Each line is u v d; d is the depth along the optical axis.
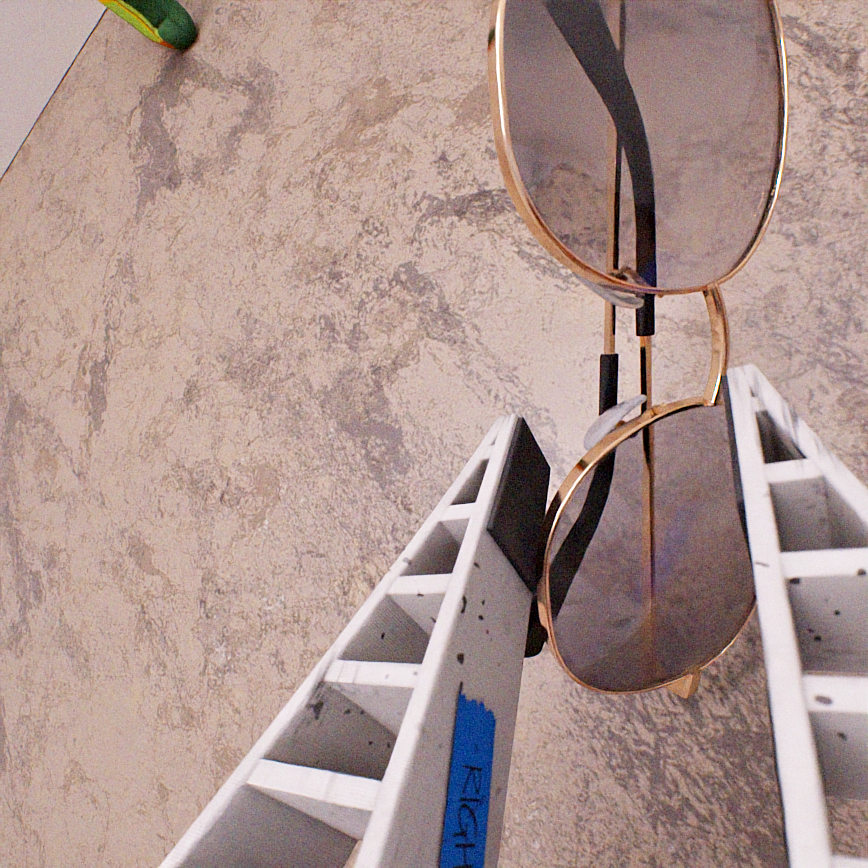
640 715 0.164
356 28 0.263
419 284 0.224
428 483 0.210
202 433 0.275
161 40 0.324
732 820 0.149
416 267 0.226
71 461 0.328
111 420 0.314
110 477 0.307
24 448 0.357
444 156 0.228
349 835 0.081
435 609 0.082
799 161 0.164
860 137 0.157
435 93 0.235
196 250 0.298
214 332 0.281
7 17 0.364
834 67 0.163
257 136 0.287
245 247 0.279
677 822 0.155
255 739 0.232
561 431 0.188
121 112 0.358
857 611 0.058
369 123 0.250
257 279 0.271
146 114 0.343
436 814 0.063
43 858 0.290
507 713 0.081
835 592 0.056
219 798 0.068
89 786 0.280
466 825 0.067
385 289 0.232
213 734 0.244
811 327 0.157
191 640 0.259
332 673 0.075
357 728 0.081
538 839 0.173
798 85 0.167
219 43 0.316
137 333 0.314
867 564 0.054
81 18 0.386
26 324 0.379
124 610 0.285
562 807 0.171
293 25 0.287
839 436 0.150
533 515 0.099
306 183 0.265
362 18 0.263
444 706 0.067
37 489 0.342
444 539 0.091
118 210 0.342
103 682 0.285
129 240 0.331
